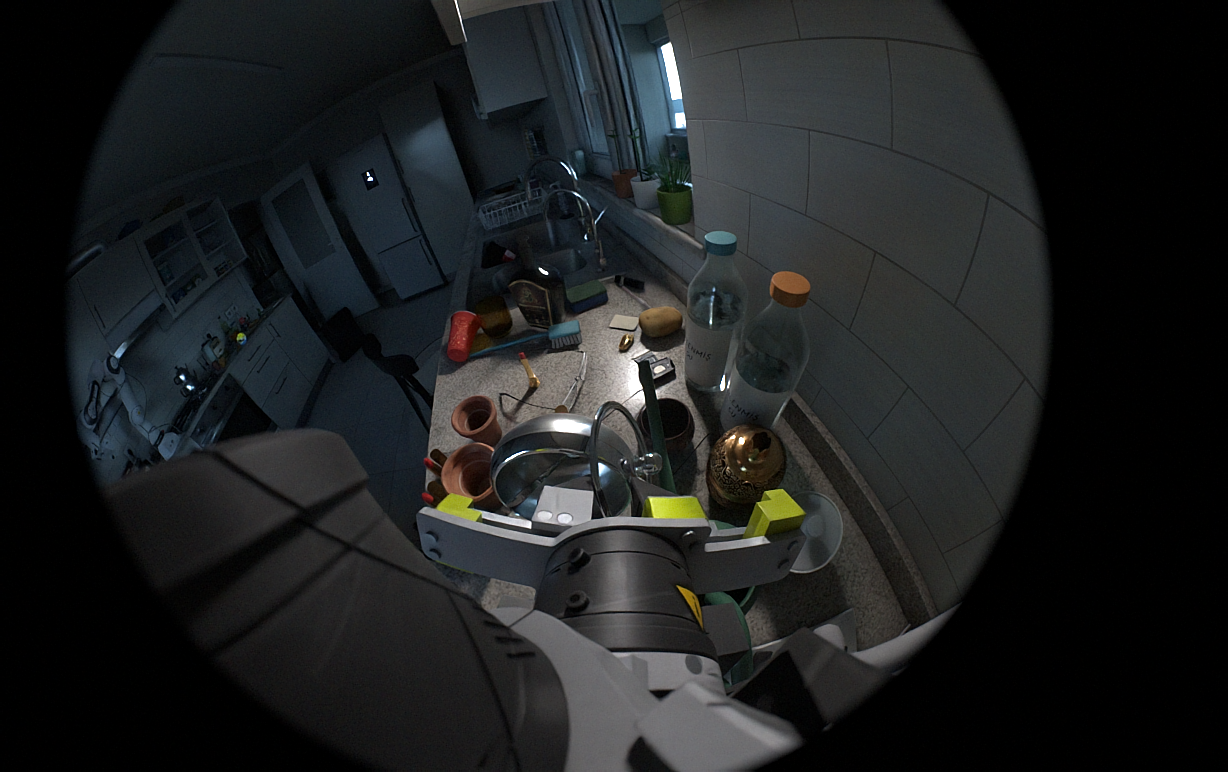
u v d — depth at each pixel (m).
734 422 0.332
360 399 2.004
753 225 0.352
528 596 0.259
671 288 0.686
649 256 0.760
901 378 0.154
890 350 0.168
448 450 0.477
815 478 0.267
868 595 0.097
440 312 2.802
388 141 2.339
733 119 0.297
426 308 2.955
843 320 0.232
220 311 1.495
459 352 0.648
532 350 0.606
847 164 0.167
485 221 1.538
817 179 0.213
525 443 0.188
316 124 2.316
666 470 0.297
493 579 0.283
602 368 0.558
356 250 3.340
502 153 3.161
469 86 2.629
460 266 1.164
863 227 0.176
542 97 1.197
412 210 2.724
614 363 0.561
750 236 0.367
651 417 0.314
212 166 1.294
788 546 0.069
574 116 1.126
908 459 0.132
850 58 0.101
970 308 0.069
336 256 2.850
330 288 3.017
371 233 2.706
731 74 0.254
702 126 0.366
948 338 0.095
